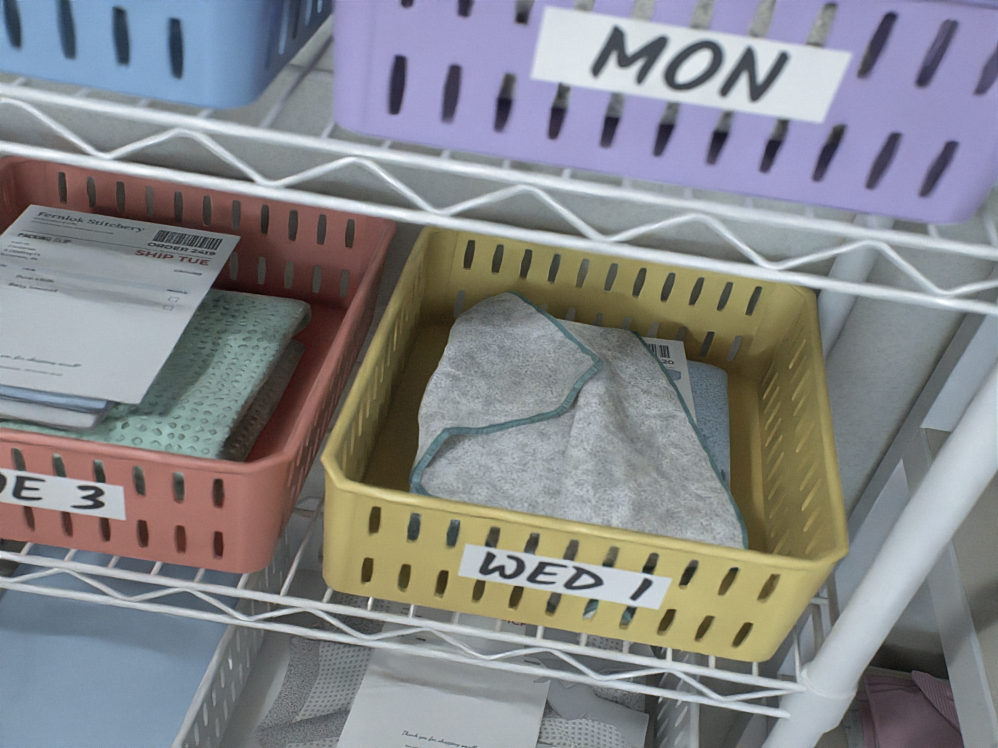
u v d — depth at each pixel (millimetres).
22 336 742
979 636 788
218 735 1007
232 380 790
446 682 998
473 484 726
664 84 470
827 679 698
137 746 973
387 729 953
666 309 930
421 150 915
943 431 971
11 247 821
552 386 808
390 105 527
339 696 1041
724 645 707
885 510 1040
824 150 548
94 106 500
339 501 661
